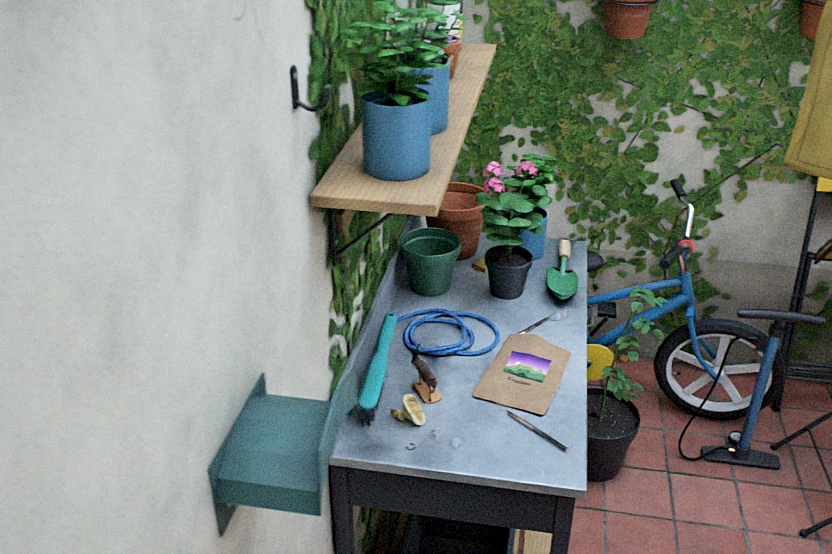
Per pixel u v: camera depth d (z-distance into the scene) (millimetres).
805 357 2909
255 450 935
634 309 2105
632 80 2523
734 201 2664
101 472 674
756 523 2349
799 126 1695
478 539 2025
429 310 1797
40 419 582
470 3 2494
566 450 1422
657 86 2516
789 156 1735
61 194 581
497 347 1697
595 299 2584
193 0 757
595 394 2562
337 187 1188
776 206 2647
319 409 996
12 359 544
